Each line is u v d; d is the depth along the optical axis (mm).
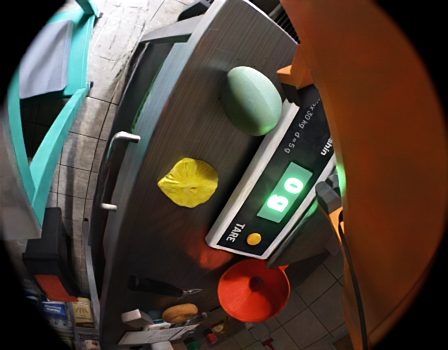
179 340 763
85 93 650
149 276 349
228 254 425
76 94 558
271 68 234
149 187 249
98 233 1005
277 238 331
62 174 954
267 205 298
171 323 465
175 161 247
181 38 336
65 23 382
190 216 309
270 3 747
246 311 429
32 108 674
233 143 272
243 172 309
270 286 466
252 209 298
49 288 695
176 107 211
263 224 313
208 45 186
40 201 192
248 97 183
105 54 762
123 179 340
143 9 712
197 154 256
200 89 212
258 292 484
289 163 274
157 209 273
